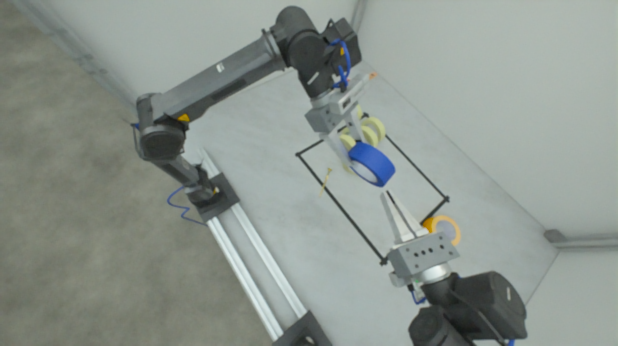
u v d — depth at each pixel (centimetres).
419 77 91.0
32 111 154.8
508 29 60.9
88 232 126.5
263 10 70.2
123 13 49.8
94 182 138.7
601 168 60.4
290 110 92.5
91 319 110.1
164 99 30.7
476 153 88.3
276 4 71.3
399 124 95.7
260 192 76.0
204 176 58.2
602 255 66.5
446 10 70.5
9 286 112.0
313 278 66.4
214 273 124.7
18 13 193.4
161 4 52.8
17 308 108.7
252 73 29.5
